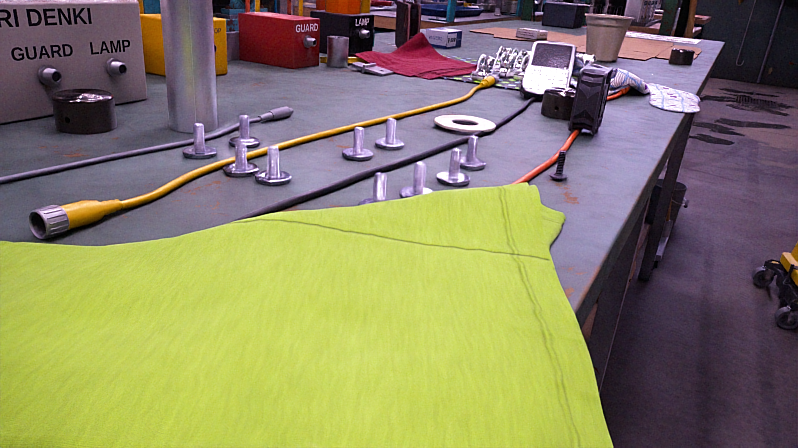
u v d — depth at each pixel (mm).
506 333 242
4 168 396
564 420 208
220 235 287
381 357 217
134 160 430
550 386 220
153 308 235
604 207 409
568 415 212
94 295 236
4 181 370
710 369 1740
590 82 572
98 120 482
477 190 353
